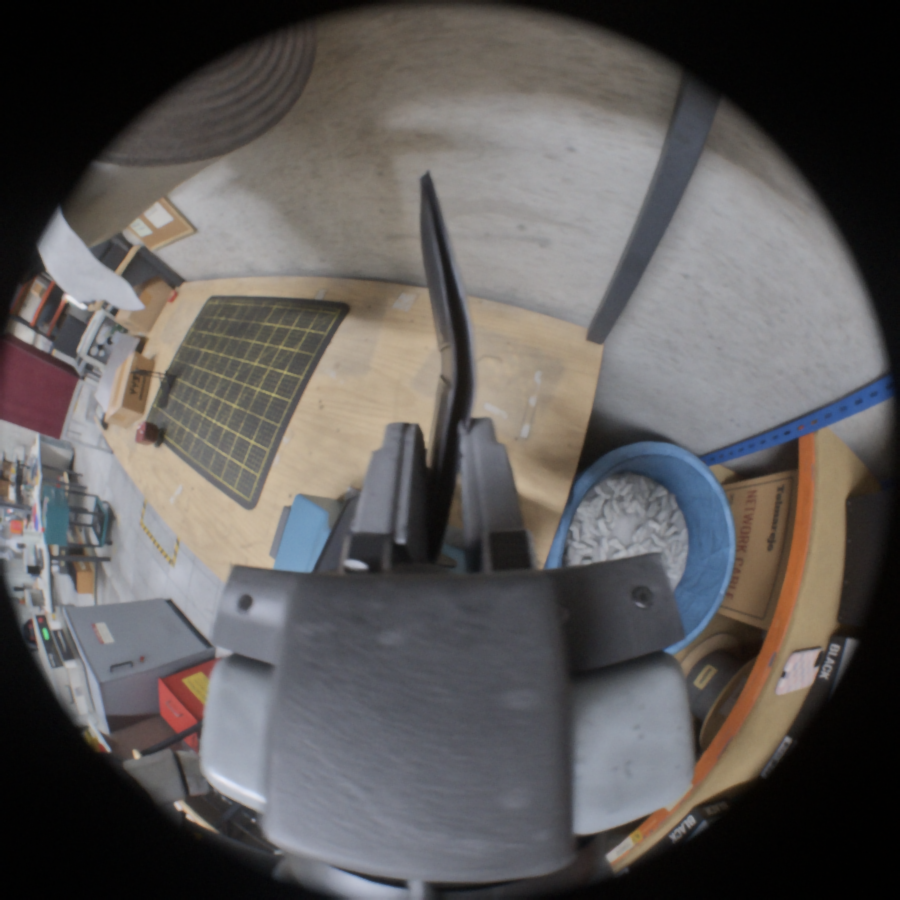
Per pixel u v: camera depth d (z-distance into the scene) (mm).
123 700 519
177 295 708
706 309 279
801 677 134
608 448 935
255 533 443
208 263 600
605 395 638
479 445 81
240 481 468
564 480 392
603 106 115
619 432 784
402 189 306
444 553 306
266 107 90
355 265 513
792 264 125
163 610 1214
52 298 1011
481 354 453
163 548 1487
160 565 1463
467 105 163
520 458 408
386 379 467
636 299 342
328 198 343
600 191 215
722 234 170
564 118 147
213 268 626
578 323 457
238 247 510
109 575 1564
